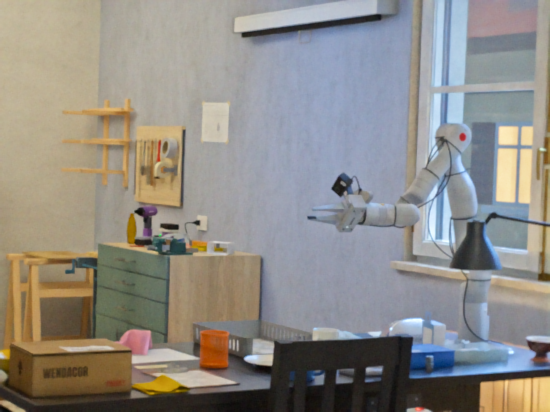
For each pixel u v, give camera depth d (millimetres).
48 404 3023
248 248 6510
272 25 6134
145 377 3427
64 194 8139
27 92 7976
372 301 5561
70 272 7383
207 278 6227
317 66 5953
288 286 6169
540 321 4645
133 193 7734
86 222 8226
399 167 5394
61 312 8177
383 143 5495
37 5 7975
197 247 6543
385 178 5481
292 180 6142
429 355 3724
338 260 5793
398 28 5405
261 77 6403
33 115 8004
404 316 5359
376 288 5535
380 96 5516
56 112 8080
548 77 4655
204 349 3676
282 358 3149
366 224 4033
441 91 5206
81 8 8122
